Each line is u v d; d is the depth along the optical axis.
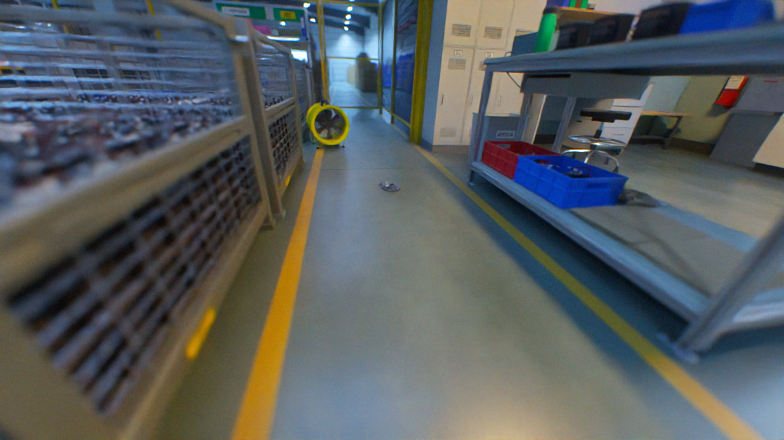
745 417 0.619
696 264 0.857
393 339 0.775
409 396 0.637
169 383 0.530
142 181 0.494
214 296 0.717
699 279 0.796
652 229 1.042
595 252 1.005
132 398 0.496
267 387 0.642
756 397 0.661
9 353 0.280
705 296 0.748
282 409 0.602
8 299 0.343
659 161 2.831
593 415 0.613
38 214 0.314
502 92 2.622
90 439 0.361
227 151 1.027
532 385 0.670
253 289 0.934
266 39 1.269
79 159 0.585
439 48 2.431
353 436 0.561
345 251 1.158
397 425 0.582
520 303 0.920
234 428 0.566
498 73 2.533
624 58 0.877
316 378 0.667
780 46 0.558
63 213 0.342
